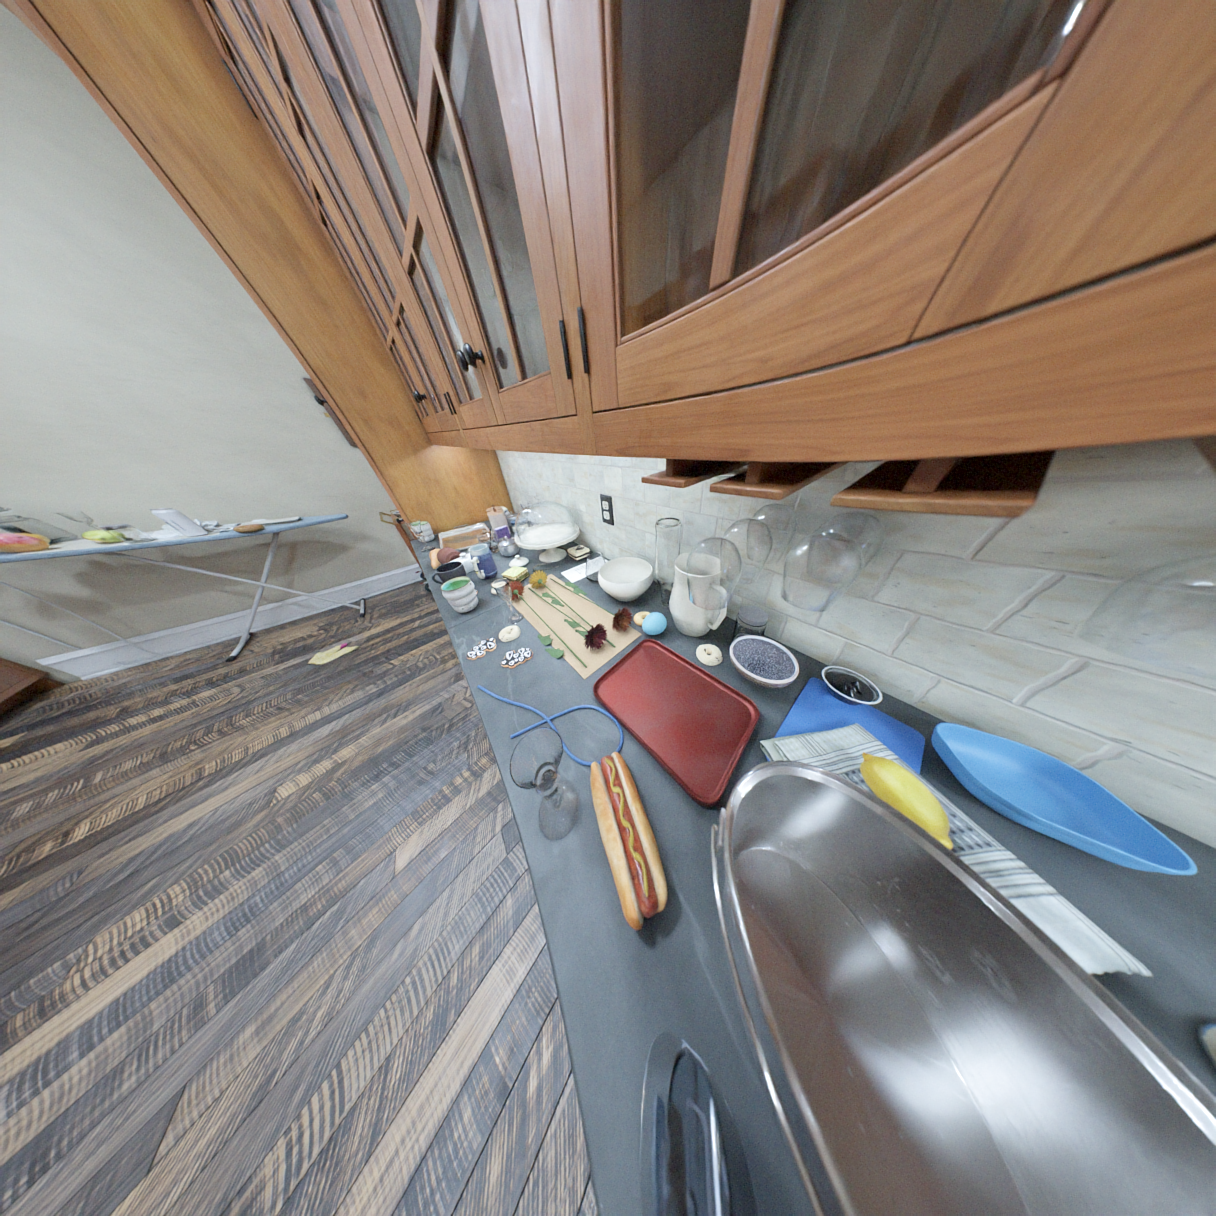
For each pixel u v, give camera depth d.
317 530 2.446
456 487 1.579
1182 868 0.351
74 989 1.071
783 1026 0.286
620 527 0.950
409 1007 0.875
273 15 0.633
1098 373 0.138
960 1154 0.266
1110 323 0.135
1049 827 0.366
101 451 1.943
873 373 0.171
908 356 0.162
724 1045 0.283
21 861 1.373
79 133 1.765
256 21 0.725
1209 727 0.359
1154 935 0.346
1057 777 0.414
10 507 1.909
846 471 0.432
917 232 0.153
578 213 0.281
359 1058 0.849
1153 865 0.348
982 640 0.414
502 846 1.064
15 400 1.829
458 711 1.552
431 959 0.918
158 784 1.502
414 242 0.594
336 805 1.268
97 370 1.876
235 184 1.037
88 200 1.789
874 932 0.313
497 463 1.673
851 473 0.429
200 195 1.016
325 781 1.355
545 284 0.347
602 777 0.398
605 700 0.539
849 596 0.496
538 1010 0.833
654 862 0.327
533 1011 0.834
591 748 0.470
